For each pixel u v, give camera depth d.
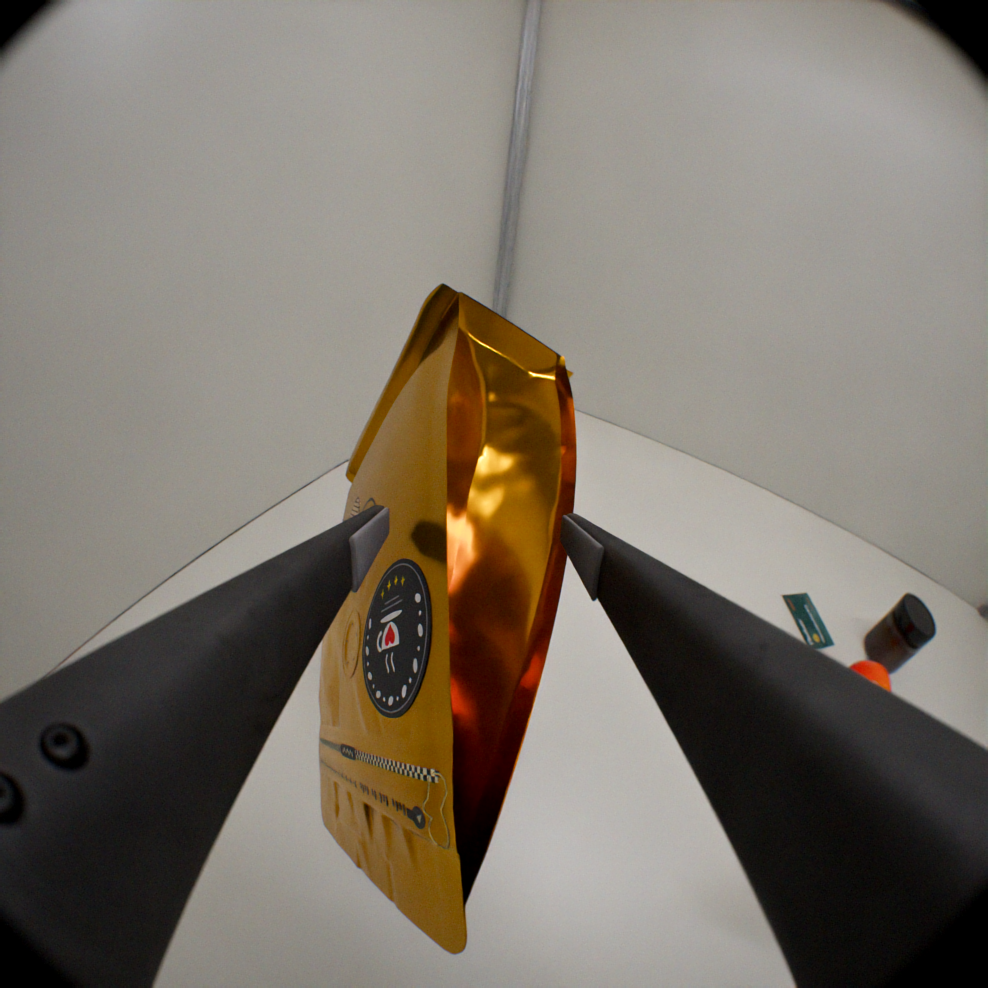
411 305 0.505
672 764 0.241
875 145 0.199
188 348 0.273
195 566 0.351
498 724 0.074
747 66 0.241
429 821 0.054
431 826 0.054
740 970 0.081
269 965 0.090
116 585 0.272
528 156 0.507
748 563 0.429
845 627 0.341
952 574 0.364
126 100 0.102
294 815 0.191
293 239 0.312
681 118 0.353
